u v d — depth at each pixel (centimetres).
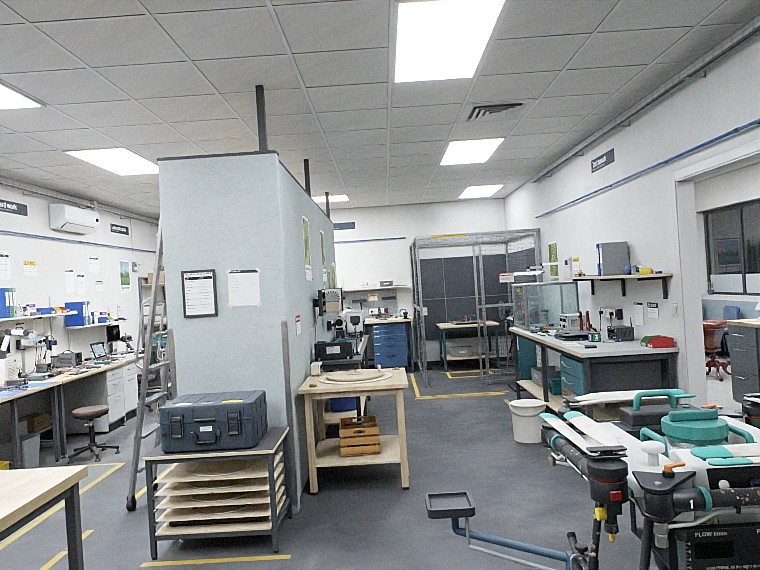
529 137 594.8
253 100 425.8
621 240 543.0
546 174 741.9
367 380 439.2
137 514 409.3
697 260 435.1
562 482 419.8
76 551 225.9
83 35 305.1
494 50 360.0
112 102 411.2
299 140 549.2
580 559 175.3
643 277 449.5
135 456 415.1
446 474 452.7
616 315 553.3
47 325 683.8
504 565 304.8
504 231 818.9
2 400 477.5
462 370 959.4
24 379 555.7
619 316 550.4
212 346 392.5
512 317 772.7
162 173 393.4
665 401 475.5
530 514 367.4
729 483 127.8
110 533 378.9
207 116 457.6
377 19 307.9
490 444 526.2
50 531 388.5
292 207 471.9
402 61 365.6
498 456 489.7
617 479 126.7
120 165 600.6
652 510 120.1
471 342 1042.8
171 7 281.3
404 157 652.9
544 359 575.9
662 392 170.2
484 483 427.7
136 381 751.6
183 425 337.6
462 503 213.1
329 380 450.4
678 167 431.8
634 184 507.9
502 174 801.8
